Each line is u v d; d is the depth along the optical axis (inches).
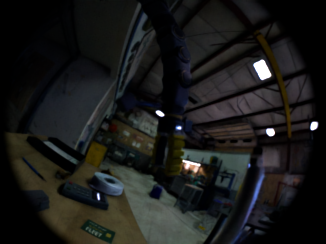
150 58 175.58
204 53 131.57
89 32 44.52
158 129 7.81
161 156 8.85
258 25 56.26
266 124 170.30
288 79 73.47
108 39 48.52
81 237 3.94
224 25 77.56
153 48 149.96
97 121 114.72
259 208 33.93
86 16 32.83
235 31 75.42
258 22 52.52
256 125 193.36
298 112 90.03
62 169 13.69
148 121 293.05
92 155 110.38
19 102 37.84
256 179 2.80
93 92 70.29
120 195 17.67
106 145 126.09
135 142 273.32
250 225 16.88
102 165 147.31
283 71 74.58
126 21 31.30
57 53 56.80
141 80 254.59
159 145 8.72
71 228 4.26
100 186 15.08
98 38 48.76
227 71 133.09
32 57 42.79
